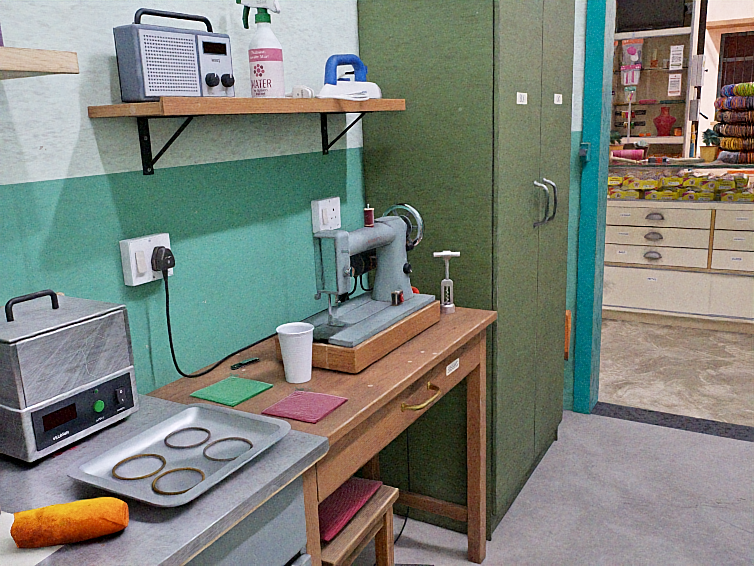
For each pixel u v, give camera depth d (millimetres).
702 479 2420
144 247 1315
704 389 3185
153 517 779
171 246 1408
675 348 3739
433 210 1956
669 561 1991
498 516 2191
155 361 1397
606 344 3843
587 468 2523
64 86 1166
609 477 2455
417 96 1901
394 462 2230
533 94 2038
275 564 916
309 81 1769
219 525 772
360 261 1718
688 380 3296
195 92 1289
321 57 1806
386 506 1526
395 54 1905
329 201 1851
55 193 1169
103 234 1261
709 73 9765
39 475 884
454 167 1894
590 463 2557
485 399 1914
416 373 1450
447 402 2078
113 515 736
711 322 4021
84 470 865
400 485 2239
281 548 925
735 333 3946
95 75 1217
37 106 1127
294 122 1729
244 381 1413
